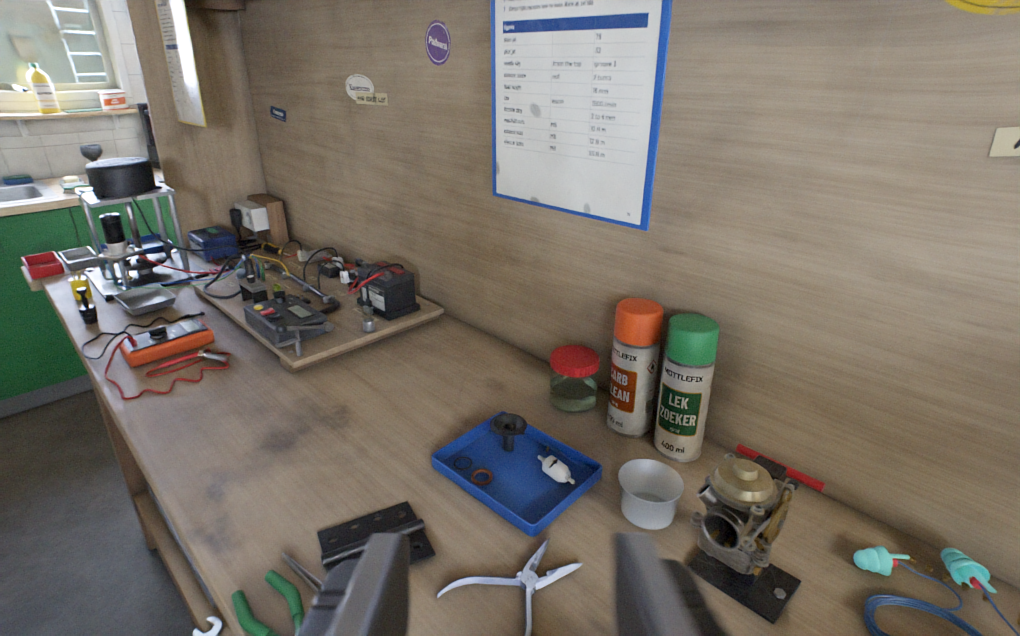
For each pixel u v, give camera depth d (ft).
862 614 1.922
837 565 2.109
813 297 2.260
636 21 1.689
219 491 2.495
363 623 0.298
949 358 1.974
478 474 2.567
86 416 8.141
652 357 2.659
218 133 5.549
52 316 8.036
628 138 1.815
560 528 2.289
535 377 3.344
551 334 3.416
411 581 2.065
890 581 2.042
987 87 1.720
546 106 2.021
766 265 2.361
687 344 2.431
